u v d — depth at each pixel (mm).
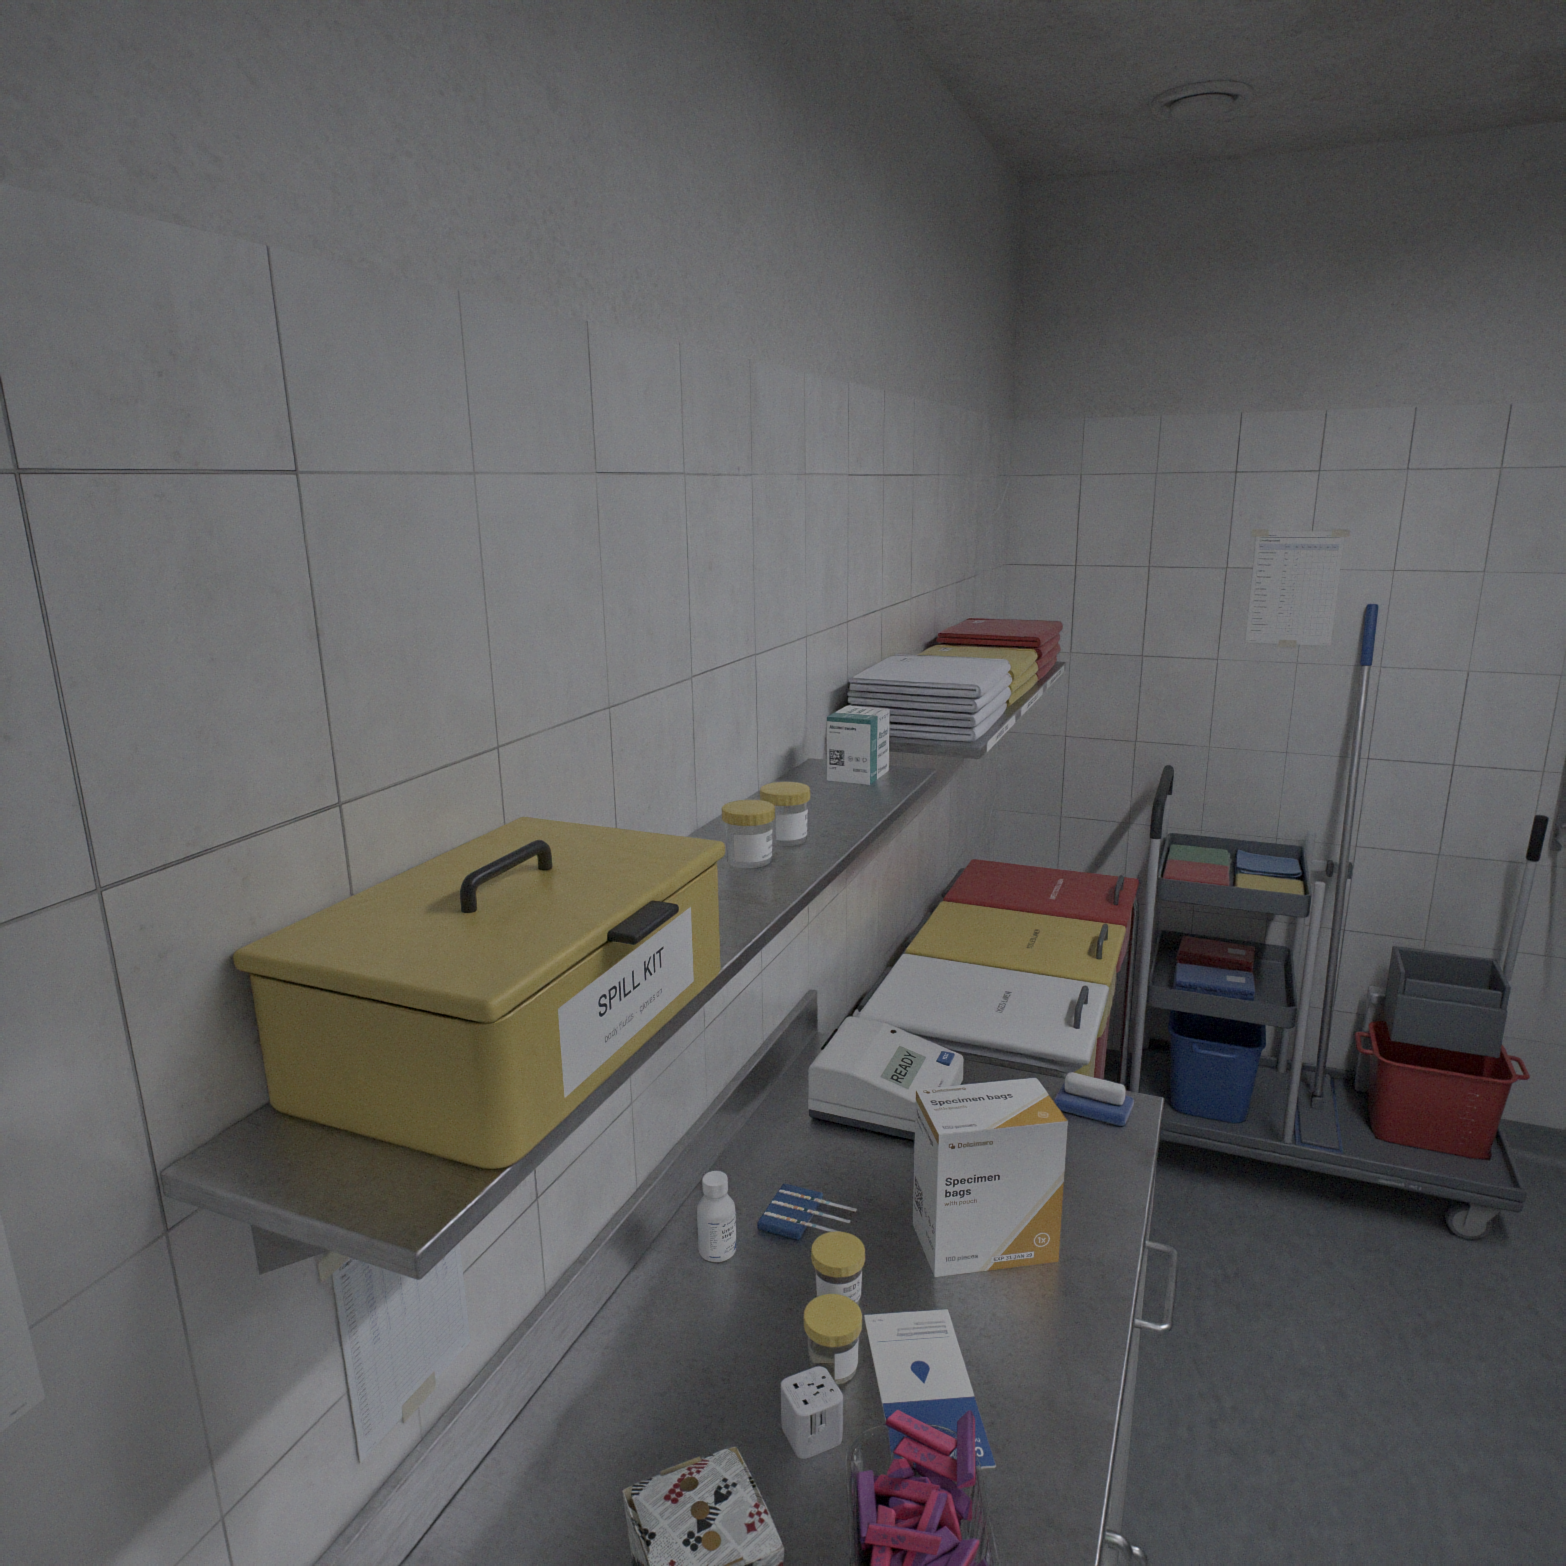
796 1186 1475
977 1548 914
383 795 890
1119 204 2807
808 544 1706
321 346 789
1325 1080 3053
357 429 828
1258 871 2879
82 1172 677
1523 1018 2927
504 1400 1106
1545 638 2688
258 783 773
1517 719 2755
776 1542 830
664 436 1259
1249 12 1837
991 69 2077
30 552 613
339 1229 665
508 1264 1120
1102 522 3020
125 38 637
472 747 989
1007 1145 1284
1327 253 2661
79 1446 692
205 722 728
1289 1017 2699
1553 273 2503
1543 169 2463
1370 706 2878
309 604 800
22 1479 659
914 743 1794
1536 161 2464
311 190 769
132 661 676
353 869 866
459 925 795
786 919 1153
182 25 669
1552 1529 1948
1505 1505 1994
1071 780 3239
